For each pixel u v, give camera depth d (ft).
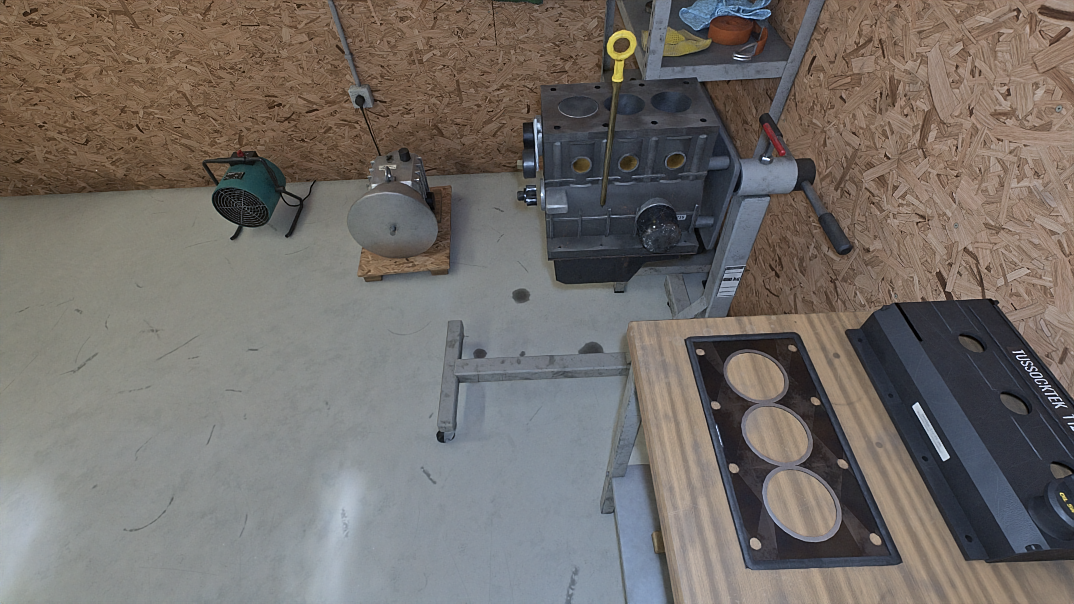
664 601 3.249
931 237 2.777
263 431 5.281
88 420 5.452
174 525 4.693
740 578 1.674
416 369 5.704
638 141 2.708
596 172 2.879
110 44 6.340
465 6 6.095
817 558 1.693
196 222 7.568
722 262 3.819
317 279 6.690
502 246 6.956
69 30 6.195
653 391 2.140
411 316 6.211
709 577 1.679
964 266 2.570
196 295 6.591
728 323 2.356
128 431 5.346
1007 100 2.297
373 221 6.026
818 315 2.365
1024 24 2.202
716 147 3.071
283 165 7.859
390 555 4.449
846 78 3.464
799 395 2.095
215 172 7.930
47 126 7.221
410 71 6.718
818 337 2.285
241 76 6.712
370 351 5.893
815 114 3.865
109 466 5.099
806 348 2.249
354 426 5.276
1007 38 2.283
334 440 5.182
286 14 6.114
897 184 3.020
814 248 3.963
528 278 6.545
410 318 6.191
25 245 7.385
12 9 5.991
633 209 3.027
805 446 1.957
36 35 6.231
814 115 3.879
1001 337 2.003
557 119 2.762
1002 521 1.615
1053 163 2.105
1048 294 2.150
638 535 3.512
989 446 1.720
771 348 2.251
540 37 6.410
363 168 7.943
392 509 4.707
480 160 7.881
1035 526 1.554
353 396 5.510
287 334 6.108
